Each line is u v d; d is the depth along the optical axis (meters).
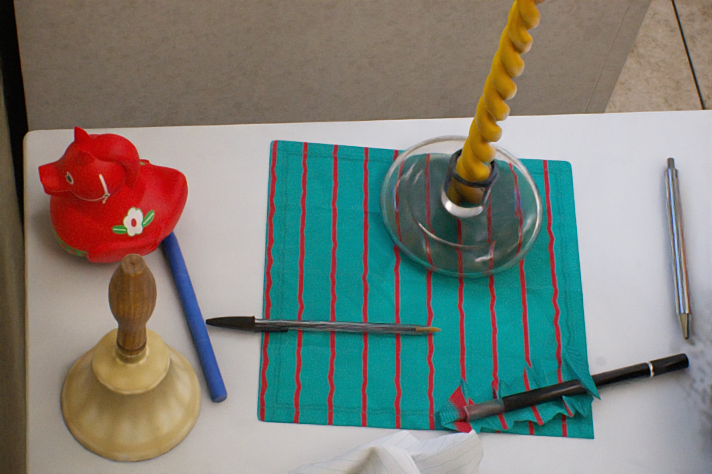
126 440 0.905
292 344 0.964
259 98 1.188
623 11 1.152
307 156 1.041
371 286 0.993
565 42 1.175
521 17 0.850
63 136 1.027
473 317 0.990
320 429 0.937
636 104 2.052
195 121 1.204
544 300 1.003
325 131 1.055
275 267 0.991
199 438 0.924
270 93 1.184
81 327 0.954
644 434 0.961
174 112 1.190
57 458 0.907
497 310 0.995
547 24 1.154
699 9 2.153
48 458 0.907
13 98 1.294
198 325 0.953
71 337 0.950
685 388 0.982
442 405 0.954
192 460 0.916
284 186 1.026
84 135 0.921
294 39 1.132
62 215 0.951
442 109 1.230
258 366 0.954
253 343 0.962
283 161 1.036
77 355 0.944
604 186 1.058
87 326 0.955
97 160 0.918
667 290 1.019
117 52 1.120
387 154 1.049
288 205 1.018
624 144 1.079
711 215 1.055
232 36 1.120
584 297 1.009
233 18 1.103
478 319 0.989
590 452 0.950
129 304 0.811
